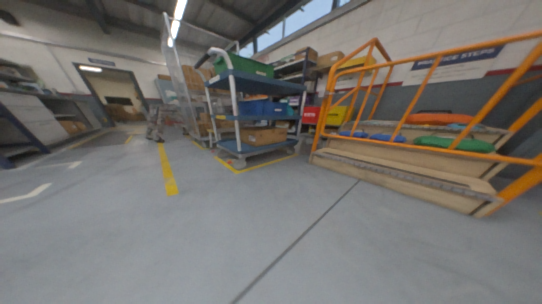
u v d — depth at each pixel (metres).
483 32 1.213
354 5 1.747
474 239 0.510
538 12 1.033
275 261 0.424
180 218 0.591
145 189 0.807
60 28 2.843
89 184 0.854
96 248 0.457
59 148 1.652
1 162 1.018
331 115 2.064
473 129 0.826
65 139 1.910
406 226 0.565
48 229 0.527
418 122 1.130
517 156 0.958
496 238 0.515
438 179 0.712
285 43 2.690
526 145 0.921
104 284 0.362
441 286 0.368
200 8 2.786
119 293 0.345
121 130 3.277
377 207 0.678
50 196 0.729
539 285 0.373
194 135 1.815
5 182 0.863
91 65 3.266
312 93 2.523
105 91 6.048
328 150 1.254
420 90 0.613
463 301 0.339
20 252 0.441
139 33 3.545
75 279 0.372
